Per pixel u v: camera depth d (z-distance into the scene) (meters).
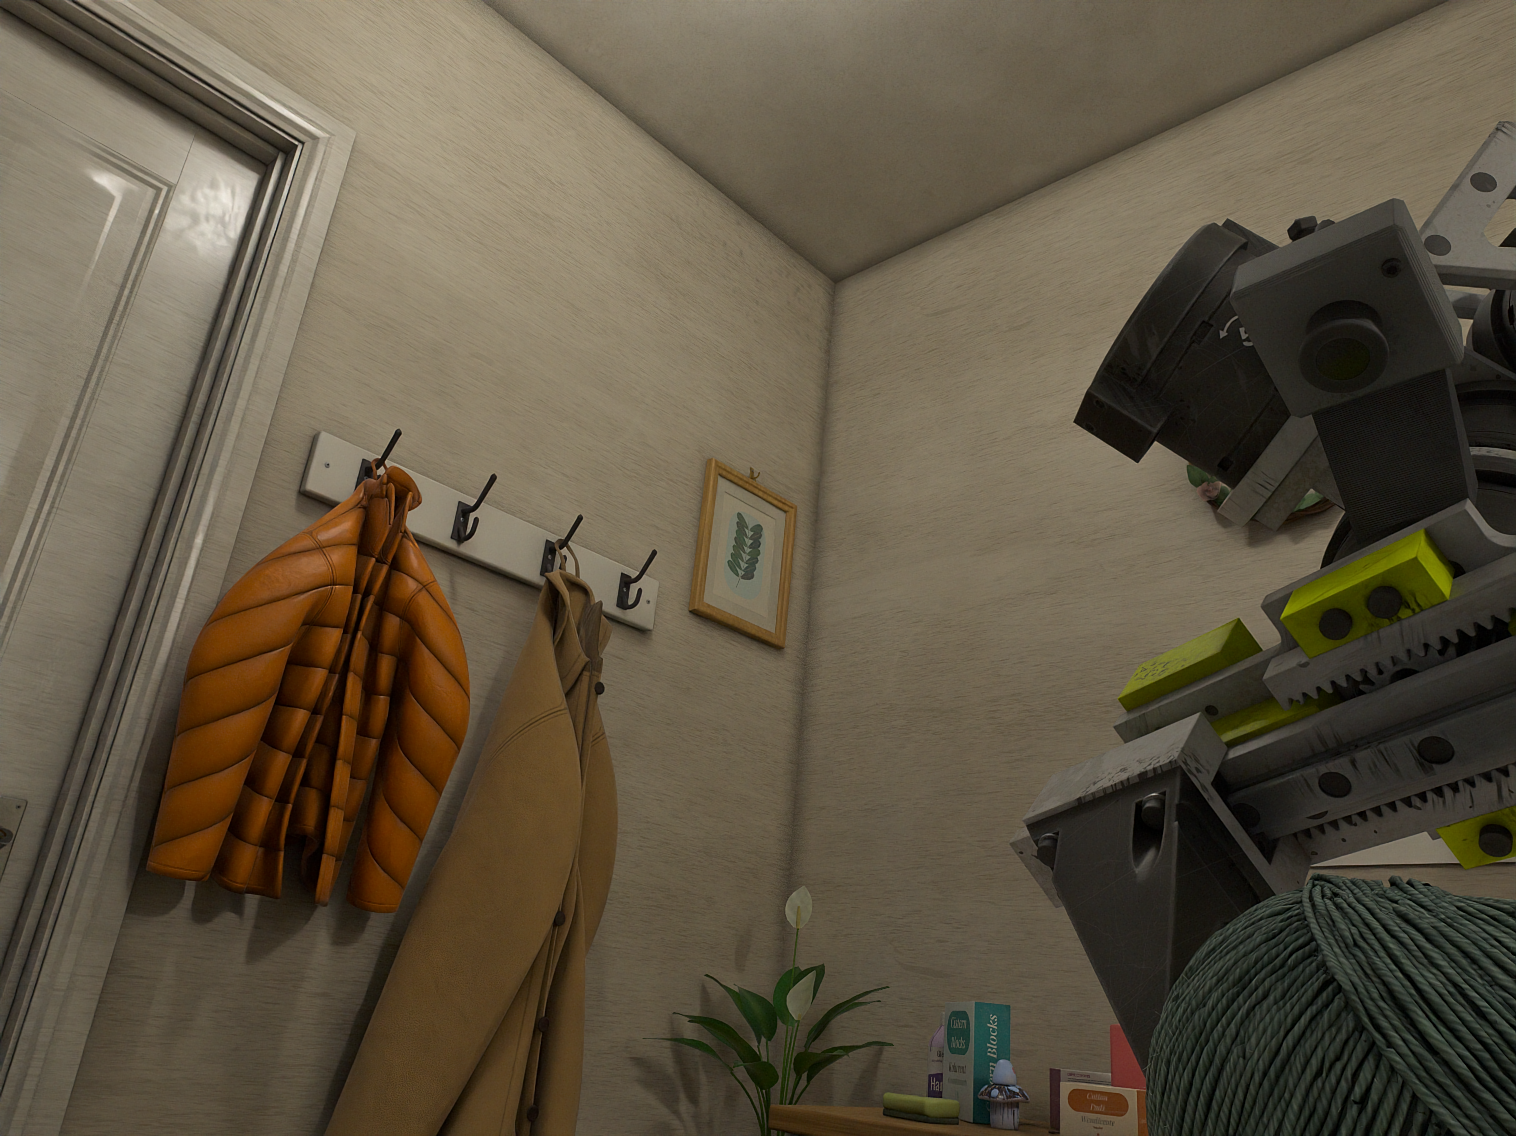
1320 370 0.237
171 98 1.498
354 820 1.385
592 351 1.923
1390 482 0.244
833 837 1.986
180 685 1.303
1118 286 1.978
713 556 2.031
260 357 1.456
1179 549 1.723
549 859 1.423
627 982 1.711
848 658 2.108
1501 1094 0.121
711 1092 1.791
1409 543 0.216
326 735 1.344
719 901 1.886
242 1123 1.273
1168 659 0.278
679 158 2.202
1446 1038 0.126
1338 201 1.744
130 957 1.224
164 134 1.504
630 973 1.719
